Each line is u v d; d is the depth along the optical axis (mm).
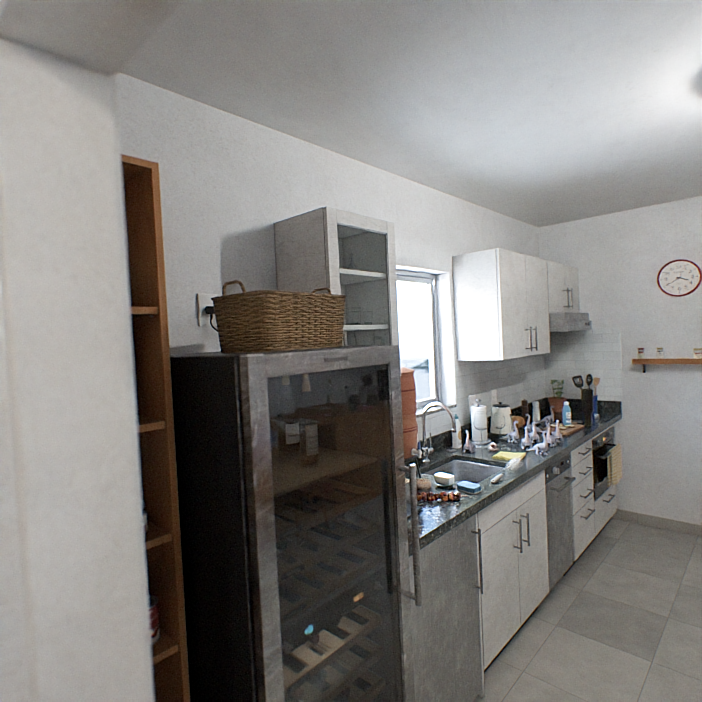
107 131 720
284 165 2038
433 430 2865
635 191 3196
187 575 1354
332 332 1517
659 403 3636
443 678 1813
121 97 1533
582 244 3956
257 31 1361
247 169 1895
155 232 1266
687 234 3457
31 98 647
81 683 681
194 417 1275
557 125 2092
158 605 1386
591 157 2510
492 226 3524
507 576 2254
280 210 2018
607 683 2111
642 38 1483
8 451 670
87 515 691
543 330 3370
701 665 2194
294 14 1298
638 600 2732
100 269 709
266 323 1303
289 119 1913
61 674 662
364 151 2281
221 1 1235
